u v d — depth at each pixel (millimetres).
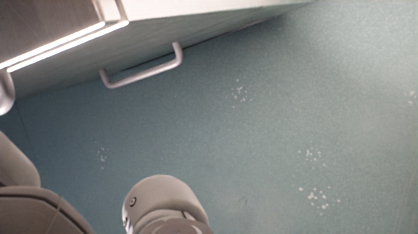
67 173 1972
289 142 1666
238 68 1683
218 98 1722
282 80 1642
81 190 1963
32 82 1114
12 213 136
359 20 1537
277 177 1698
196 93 1746
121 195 1908
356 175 1612
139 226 214
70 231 140
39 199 141
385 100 1548
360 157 1599
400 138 1551
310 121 1633
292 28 1605
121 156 1882
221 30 1371
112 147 1888
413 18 1487
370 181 1601
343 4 1544
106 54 1050
